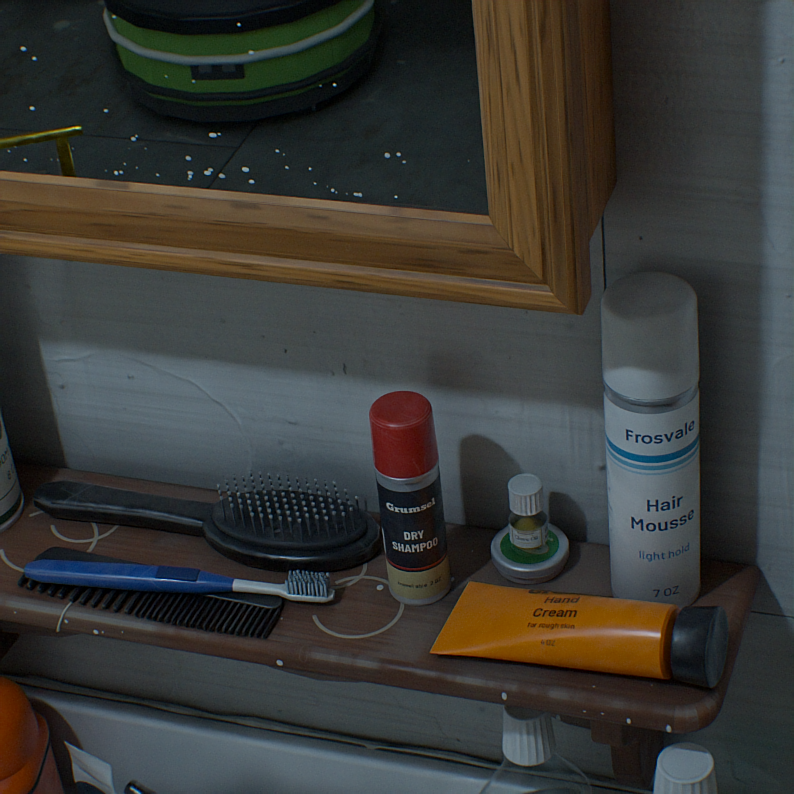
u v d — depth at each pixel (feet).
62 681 4.959
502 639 3.841
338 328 4.038
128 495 4.307
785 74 3.411
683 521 3.828
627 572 3.912
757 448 3.889
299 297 4.022
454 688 3.883
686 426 3.706
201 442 4.337
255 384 4.193
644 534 3.833
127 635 4.089
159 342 4.207
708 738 4.386
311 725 4.764
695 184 3.592
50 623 4.143
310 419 4.202
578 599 3.843
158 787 4.968
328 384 4.131
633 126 3.563
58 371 4.346
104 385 4.328
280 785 4.815
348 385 4.116
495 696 3.861
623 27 3.455
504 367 3.966
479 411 4.050
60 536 4.302
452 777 4.614
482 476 4.147
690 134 3.537
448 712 4.592
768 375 3.783
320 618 4.032
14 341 4.335
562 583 4.048
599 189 3.517
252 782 4.841
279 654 3.984
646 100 3.524
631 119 3.556
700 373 3.829
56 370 4.346
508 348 3.935
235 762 4.817
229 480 4.377
